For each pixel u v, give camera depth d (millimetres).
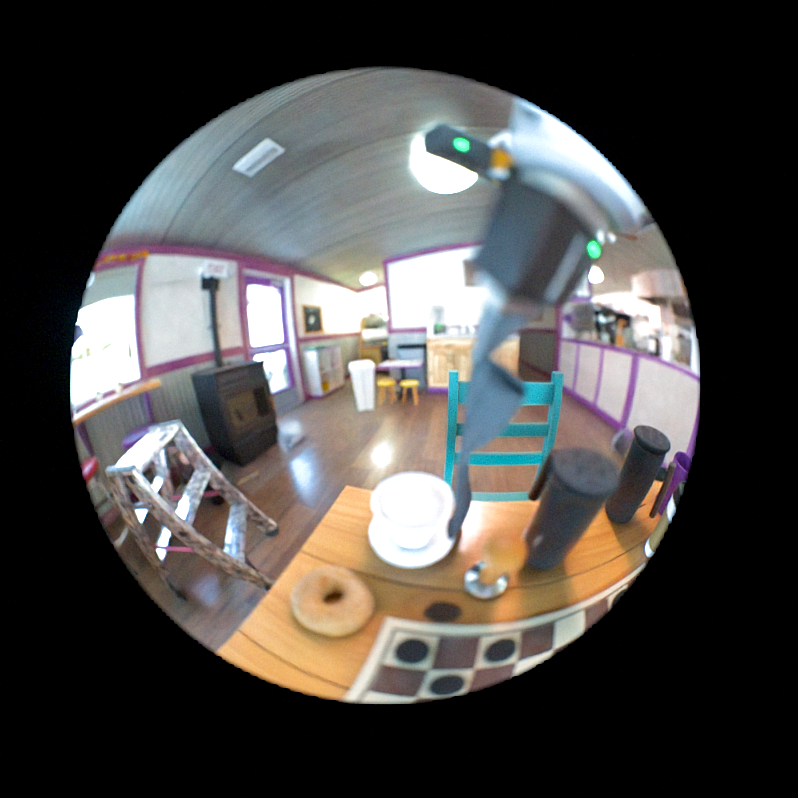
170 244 893
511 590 123
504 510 244
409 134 694
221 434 1383
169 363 1194
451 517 232
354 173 1104
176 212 607
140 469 266
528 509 231
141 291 764
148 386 791
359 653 76
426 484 225
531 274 79
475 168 87
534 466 1247
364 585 152
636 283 1628
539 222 57
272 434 1784
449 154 76
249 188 873
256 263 2069
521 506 241
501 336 147
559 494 123
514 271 81
